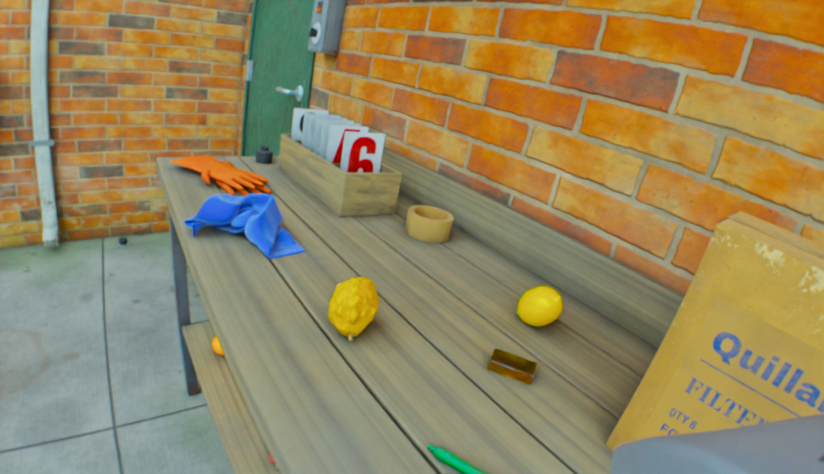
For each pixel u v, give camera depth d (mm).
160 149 2195
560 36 734
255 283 587
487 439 410
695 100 570
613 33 654
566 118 751
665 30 586
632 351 622
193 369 1321
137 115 2034
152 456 1095
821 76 428
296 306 558
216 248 655
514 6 804
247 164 1130
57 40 1604
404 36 1092
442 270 756
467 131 953
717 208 567
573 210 764
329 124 971
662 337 633
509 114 853
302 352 475
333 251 747
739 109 522
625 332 675
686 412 357
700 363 344
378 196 934
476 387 482
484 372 511
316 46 1359
